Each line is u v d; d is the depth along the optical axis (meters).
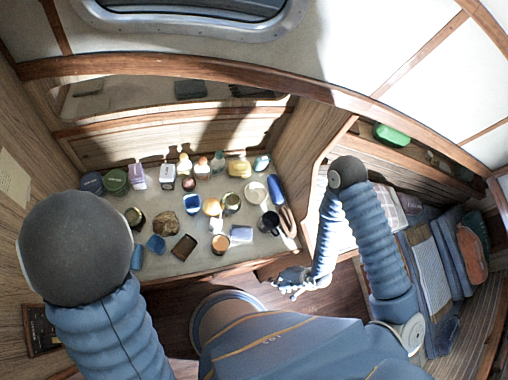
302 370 0.361
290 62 0.451
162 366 0.193
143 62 0.423
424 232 1.435
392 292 0.425
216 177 1.049
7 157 0.357
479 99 0.380
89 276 0.134
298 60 0.442
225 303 1.281
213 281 1.652
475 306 1.177
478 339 0.907
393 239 0.460
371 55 0.392
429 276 1.281
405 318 0.397
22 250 0.113
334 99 0.526
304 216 0.942
